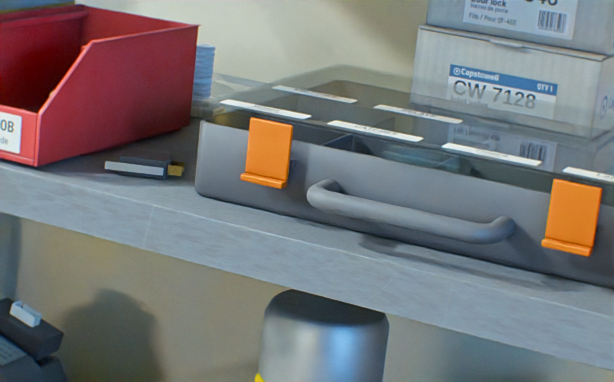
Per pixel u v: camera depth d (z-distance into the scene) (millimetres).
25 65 1096
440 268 852
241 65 1375
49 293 1522
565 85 1101
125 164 970
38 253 1519
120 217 929
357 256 861
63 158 985
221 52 1382
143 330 1478
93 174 971
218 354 1444
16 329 1302
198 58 1170
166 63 1077
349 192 901
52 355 1410
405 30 1297
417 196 883
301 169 912
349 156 897
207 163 938
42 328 1313
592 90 1092
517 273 858
